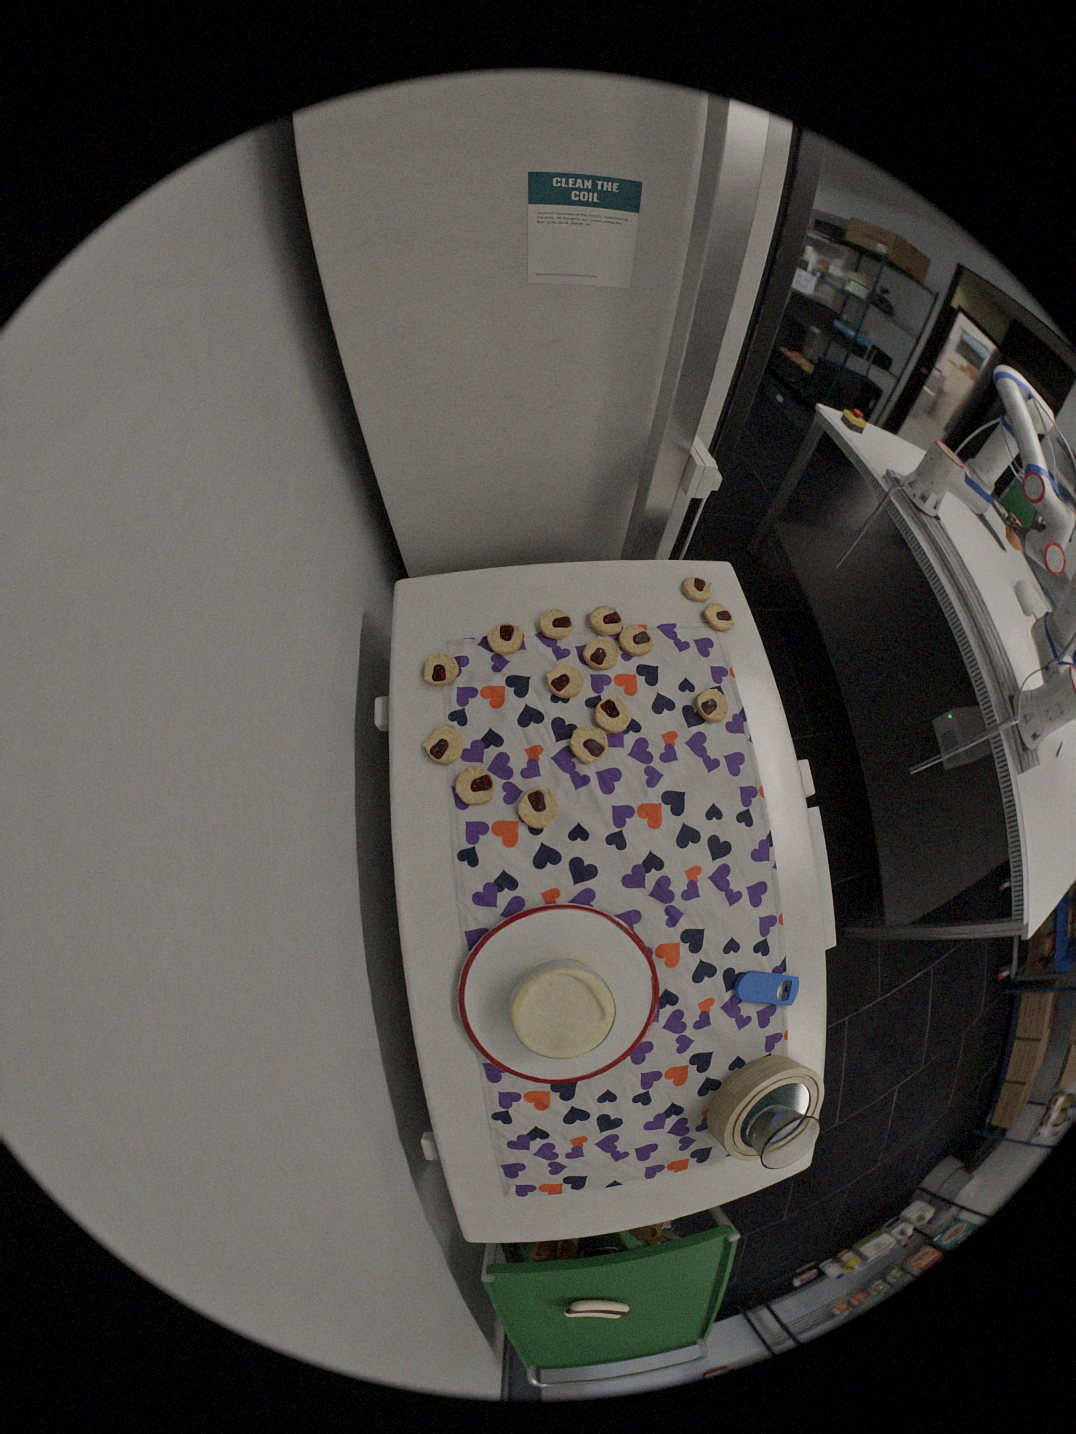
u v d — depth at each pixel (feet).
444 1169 1.344
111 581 0.620
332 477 2.062
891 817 3.941
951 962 3.836
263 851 1.297
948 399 9.179
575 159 0.483
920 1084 3.110
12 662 0.341
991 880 4.204
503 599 2.329
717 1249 1.050
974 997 3.503
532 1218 1.210
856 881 4.427
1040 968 2.469
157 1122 0.383
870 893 4.358
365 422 1.894
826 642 4.687
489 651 2.219
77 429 0.350
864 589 5.046
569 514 2.847
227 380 0.880
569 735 2.076
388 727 2.230
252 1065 0.850
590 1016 1.480
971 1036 3.208
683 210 0.714
